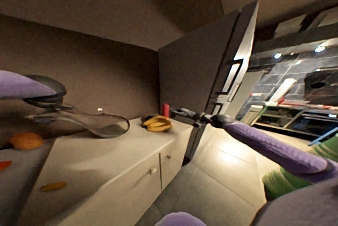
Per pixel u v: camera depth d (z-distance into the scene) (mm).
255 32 1597
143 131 438
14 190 222
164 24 693
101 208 220
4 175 259
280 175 716
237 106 2170
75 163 242
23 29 322
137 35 592
